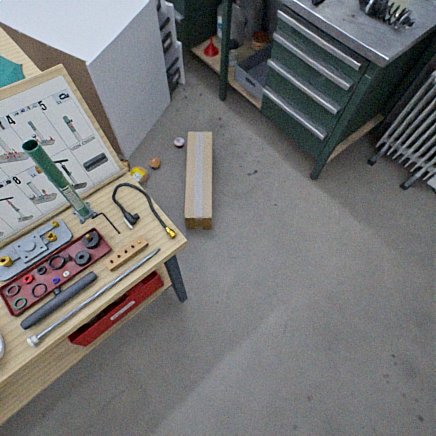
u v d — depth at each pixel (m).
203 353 1.567
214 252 1.804
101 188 0.993
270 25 2.441
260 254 1.802
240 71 2.100
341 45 1.368
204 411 1.464
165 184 2.012
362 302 1.691
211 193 1.799
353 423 1.461
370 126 2.021
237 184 2.018
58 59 1.575
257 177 2.044
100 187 0.995
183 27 2.206
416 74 1.790
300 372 1.538
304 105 1.718
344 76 1.433
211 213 1.739
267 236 1.854
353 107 1.489
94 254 0.891
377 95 1.741
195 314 1.649
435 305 1.695
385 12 1.264
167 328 1.617
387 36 1.265
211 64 2.273
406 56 1.583
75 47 1.519
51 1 1.653
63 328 0.806
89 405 1.475
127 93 1.817
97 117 1.852
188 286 1.714
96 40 1.545
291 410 1.472
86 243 0.885
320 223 1.897
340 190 2.004
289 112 1.788
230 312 1.655
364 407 1.487
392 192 2.001
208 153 1.925
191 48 2.338
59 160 0.897
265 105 1.974
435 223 1.907
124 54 1.667
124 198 0.978
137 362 1.548
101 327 1.329
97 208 0.961
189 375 1.525
